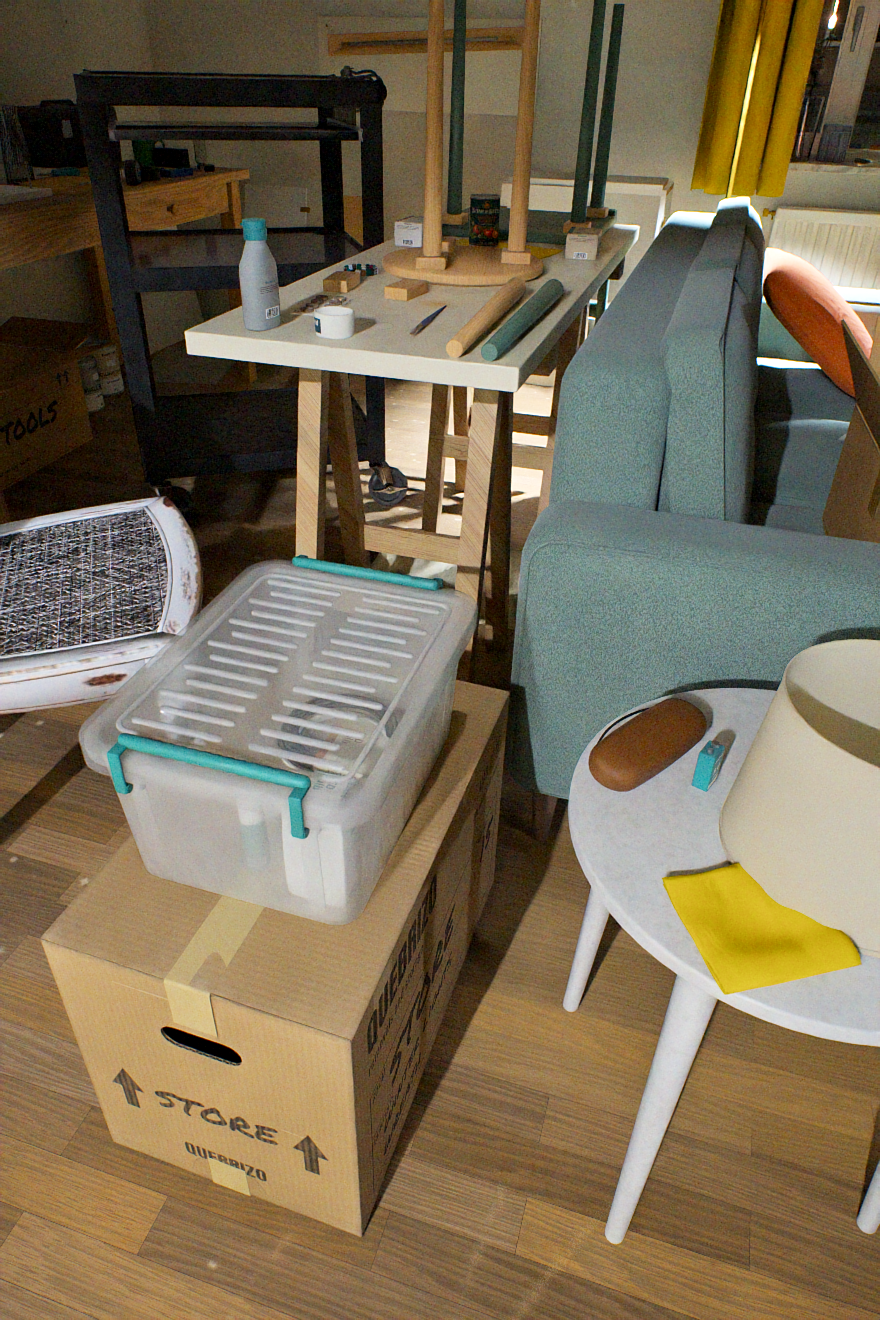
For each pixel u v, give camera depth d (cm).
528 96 157.3
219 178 304.8
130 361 219.4
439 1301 94.7
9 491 265.7
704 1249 99.4
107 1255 97.6
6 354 294.1
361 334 133.6
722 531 115.3
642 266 171.1
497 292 146.1
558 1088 114.7
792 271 208.6
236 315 141.6
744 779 79.4
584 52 327.9
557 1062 117.7
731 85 295.7
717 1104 113.4
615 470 121.4
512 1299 95.0
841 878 70.4
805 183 329.1
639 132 336.2
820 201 330.7
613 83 210.8
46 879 141.7
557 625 120.6
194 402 277.6
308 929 87.6
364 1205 97.0
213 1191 103.3
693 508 123.4
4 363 296.2
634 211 351.0
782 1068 117.7
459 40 191.6
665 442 121.5
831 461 182.3
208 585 221.3
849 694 85.0
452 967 121.5
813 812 70.5
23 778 161.2
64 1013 122.0
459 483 272.1
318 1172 93.9
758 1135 110.2
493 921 136.7
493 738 116.7
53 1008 122.6
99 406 327.0
